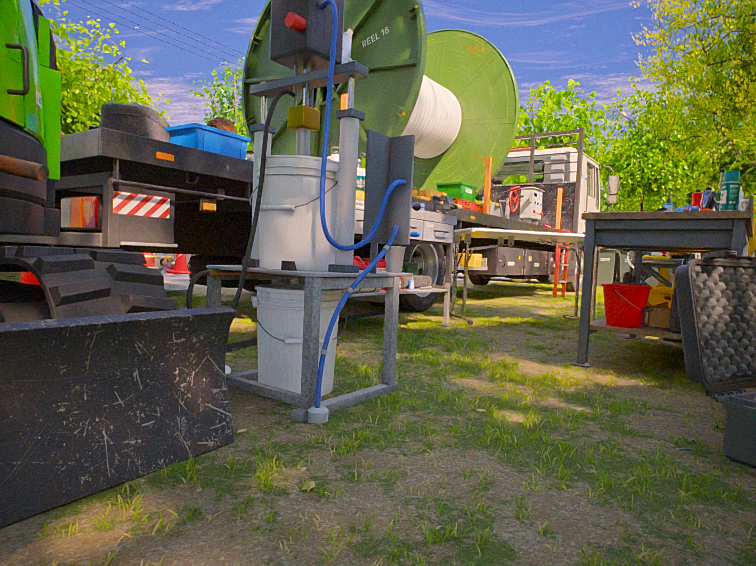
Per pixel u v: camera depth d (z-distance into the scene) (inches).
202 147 109.30
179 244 134.96
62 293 45.95
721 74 590.55
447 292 146.71
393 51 178.69
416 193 190.75
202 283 161.27
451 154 256.07
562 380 82.28
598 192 375.46
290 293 65.31
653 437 58.25
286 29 65.63
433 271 189.76
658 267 174.74
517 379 83.07
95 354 39.76
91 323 38.23
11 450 35.19
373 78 184.00
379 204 66.83
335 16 61.82
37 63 62.61
